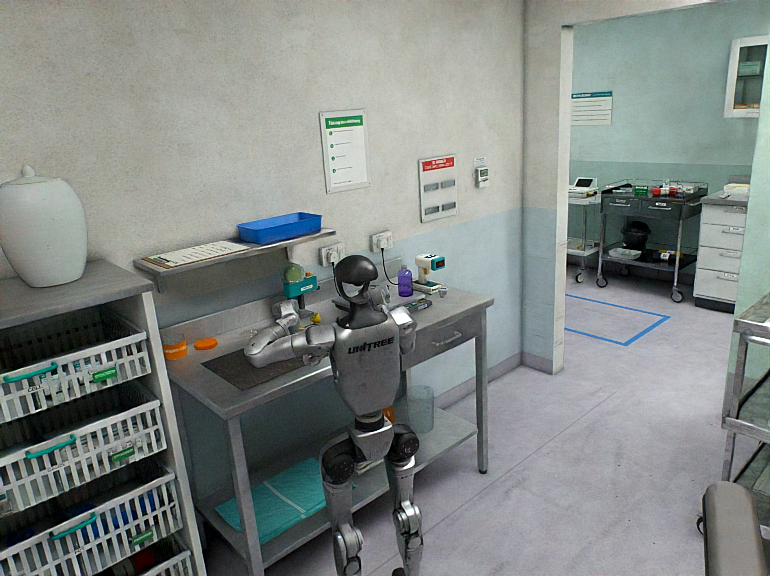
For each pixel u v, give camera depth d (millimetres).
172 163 2074
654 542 2295
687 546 2264
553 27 3127
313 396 2713
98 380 1609
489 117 3199
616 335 4242
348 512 1908
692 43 4709
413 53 2743
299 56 2338
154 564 2133
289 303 1775
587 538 2339
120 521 1735
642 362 3799
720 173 4792
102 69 1868
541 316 3664
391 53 2654
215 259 1981
